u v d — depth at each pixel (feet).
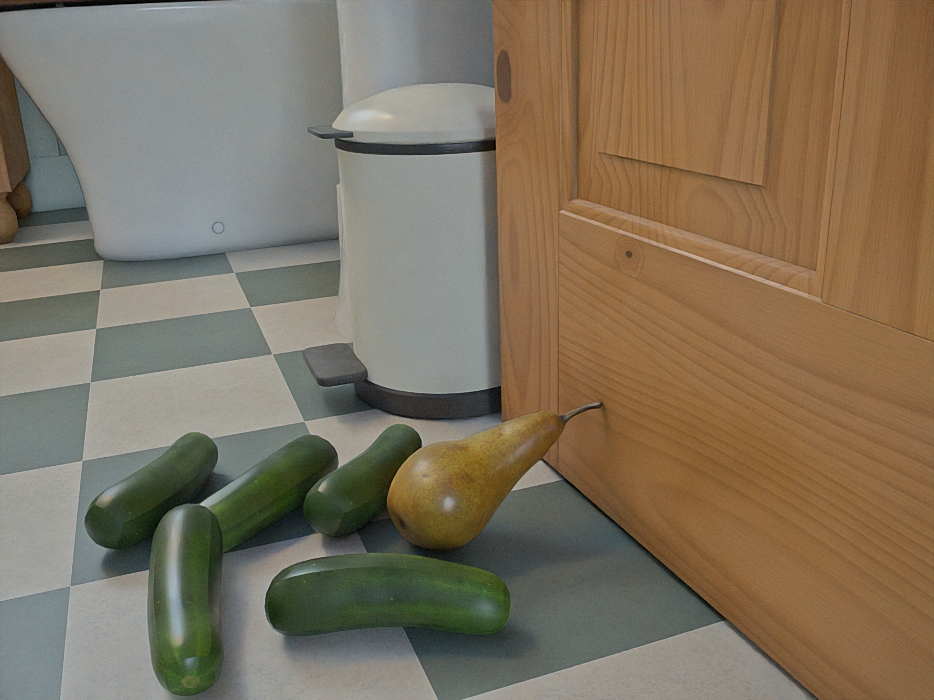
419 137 2.372
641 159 1.711
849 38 1.189
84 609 1.830
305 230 4.976
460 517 1.882
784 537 1.492
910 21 1.095
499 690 1.567
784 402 1.437
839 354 1.307
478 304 2.563
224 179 4.720
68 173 6.310
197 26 4.250
